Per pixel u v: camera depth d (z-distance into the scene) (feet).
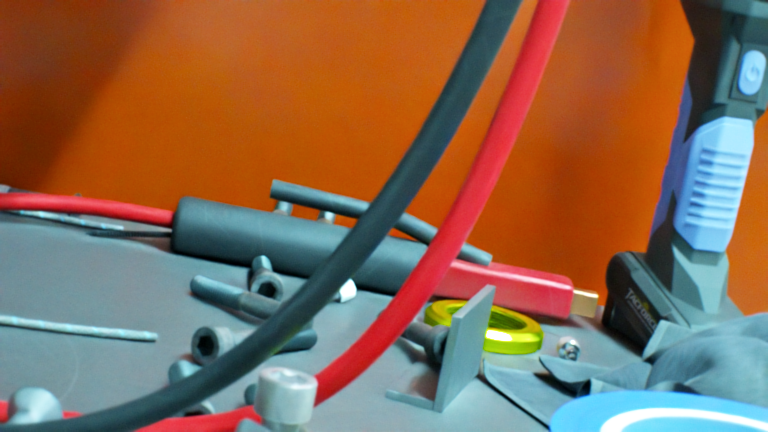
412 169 1.446
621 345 2.672
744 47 2.552
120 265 2.558
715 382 2.023
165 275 2.550
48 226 2.721
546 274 2.724
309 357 2.257
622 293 2.709
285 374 1.637
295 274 2.702
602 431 1.635
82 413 1.759
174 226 2.673
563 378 2.322
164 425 1.732
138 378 2.023
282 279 2.671
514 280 2.683
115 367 2.049
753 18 2.515
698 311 2.589
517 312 2.761
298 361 2.228
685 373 2.066
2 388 1.891
